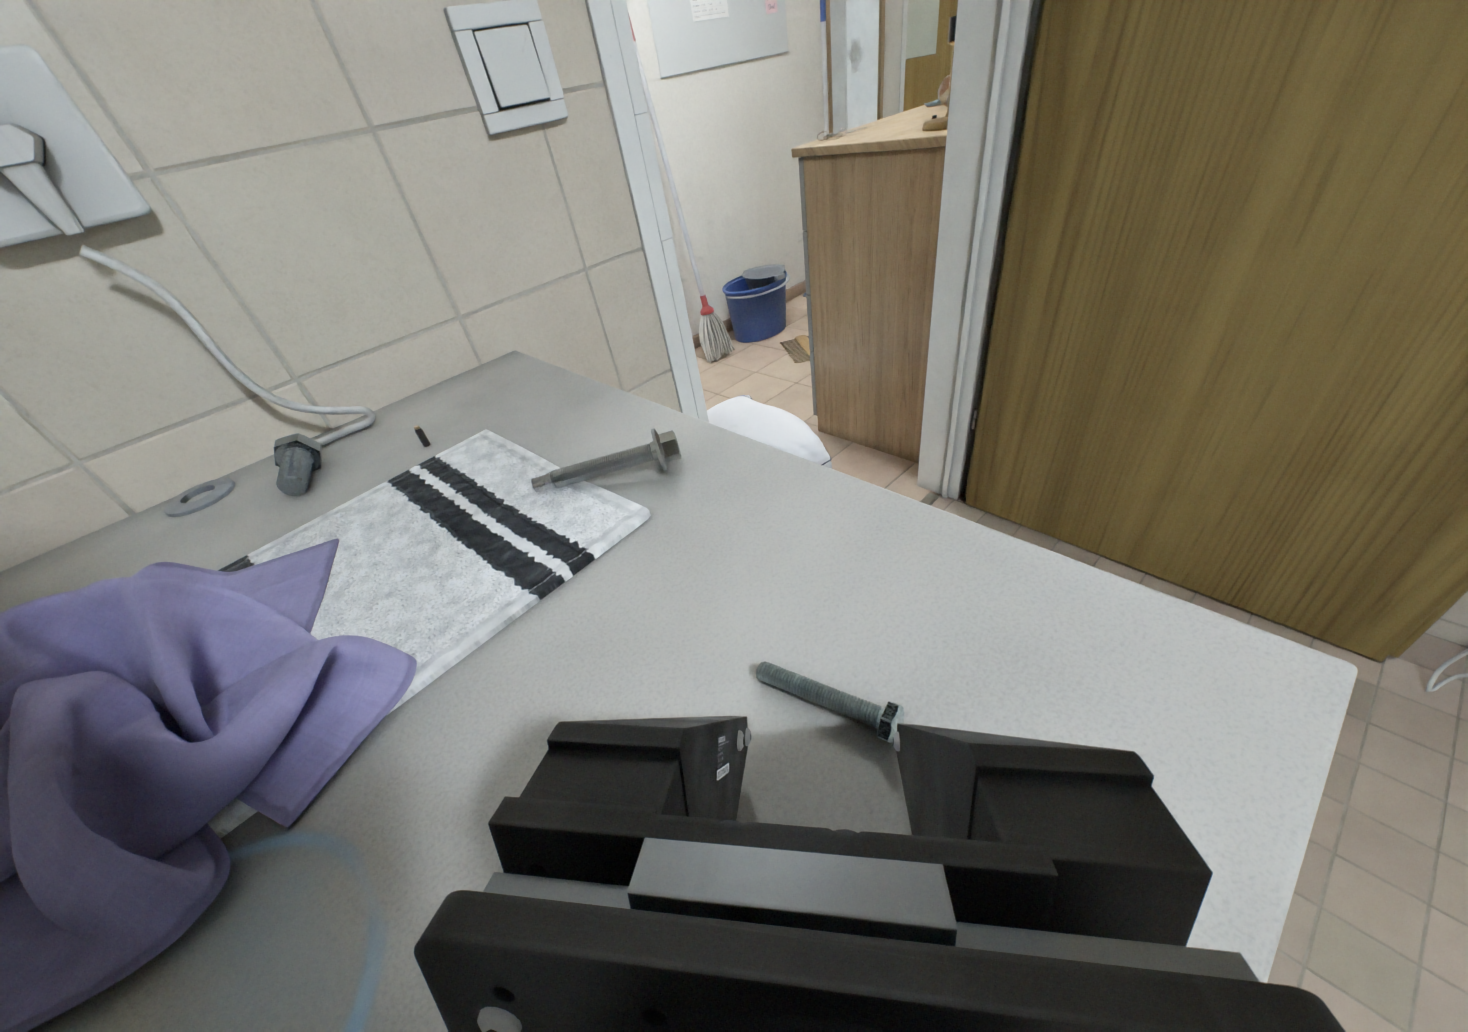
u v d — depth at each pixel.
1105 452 1.238
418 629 0.266
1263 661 0.188
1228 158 0.862
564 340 0.615
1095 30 0.897
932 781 0.120
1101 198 1.005
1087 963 0.058
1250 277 0.915
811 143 1.526
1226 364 0.998
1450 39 0.673
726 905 0.068
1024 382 1.291
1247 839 0.151
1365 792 0.911
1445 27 0.672
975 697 0.196
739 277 2.882
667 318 0.690
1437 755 0.934
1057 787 0.084
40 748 0.177
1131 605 0.214
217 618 0.252
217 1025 0.157
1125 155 0.950
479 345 0.555
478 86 0.466
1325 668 0.183
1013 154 1.104
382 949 0.165
